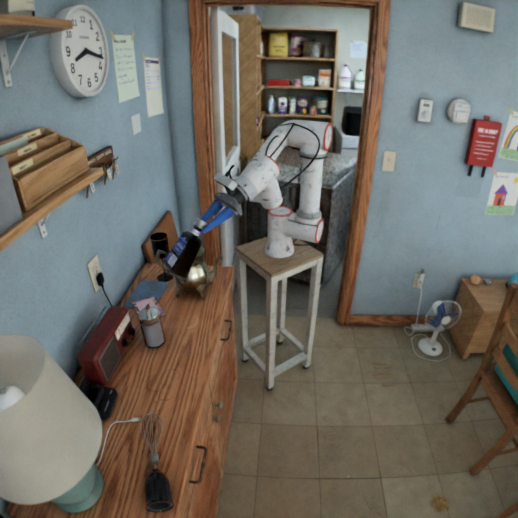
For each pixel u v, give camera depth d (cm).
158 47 152.9
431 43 149.7
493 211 192.8
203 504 101.9
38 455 43.8
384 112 170.6
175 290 136.7
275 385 198.6
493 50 146.7
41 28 57.7
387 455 156.5
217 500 124.8
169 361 104.2
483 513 123.5
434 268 216.9
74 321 99.7
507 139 169.6
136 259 148.2
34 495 44.1
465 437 160.6
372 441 164.3
